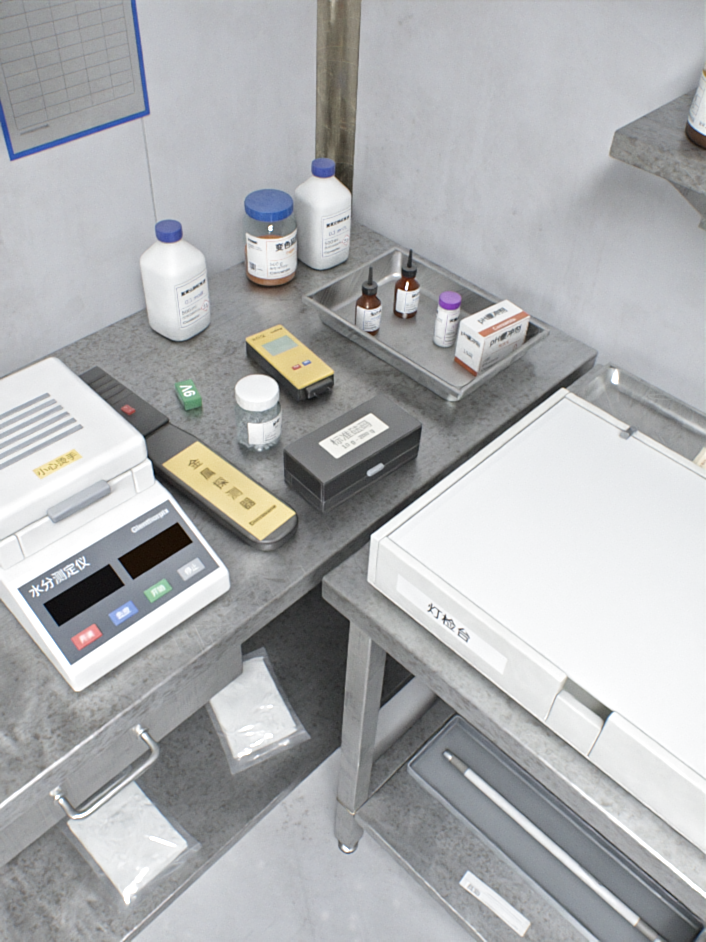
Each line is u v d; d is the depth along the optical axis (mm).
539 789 1472
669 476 1027
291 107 1439
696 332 1229
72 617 890
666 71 1076
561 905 1351
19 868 1361
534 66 1201
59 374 999
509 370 1300
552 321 1408
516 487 1004
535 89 1218
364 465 1076
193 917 1505
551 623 872
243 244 1529
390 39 1356
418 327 1360
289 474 1096
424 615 946
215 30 1252
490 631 867
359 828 1528
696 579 919
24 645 934
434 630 947
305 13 1355
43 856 1375
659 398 1241
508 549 938
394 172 1492
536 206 1317
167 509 976
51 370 1004
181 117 1289
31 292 1262
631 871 1390
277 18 1320
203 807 1440
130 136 1243
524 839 1421
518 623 871
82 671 874
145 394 1229
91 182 1237
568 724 851
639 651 853
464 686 920
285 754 1511
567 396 1120
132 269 1377
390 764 1506
